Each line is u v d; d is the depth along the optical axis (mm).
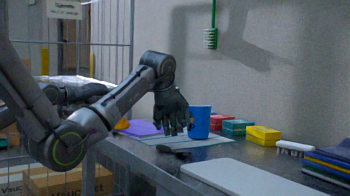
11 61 681
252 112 1440
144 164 1023
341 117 1144
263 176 897
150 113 2095
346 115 1131
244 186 827
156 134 1305
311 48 1220
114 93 881
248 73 1451
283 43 1310
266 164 1030
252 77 1434
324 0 1180
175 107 1086
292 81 1283
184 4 1792
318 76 1202
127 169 2004
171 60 960
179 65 1841
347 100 1127
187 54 1782
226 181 852
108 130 868
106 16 2562
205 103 1678
